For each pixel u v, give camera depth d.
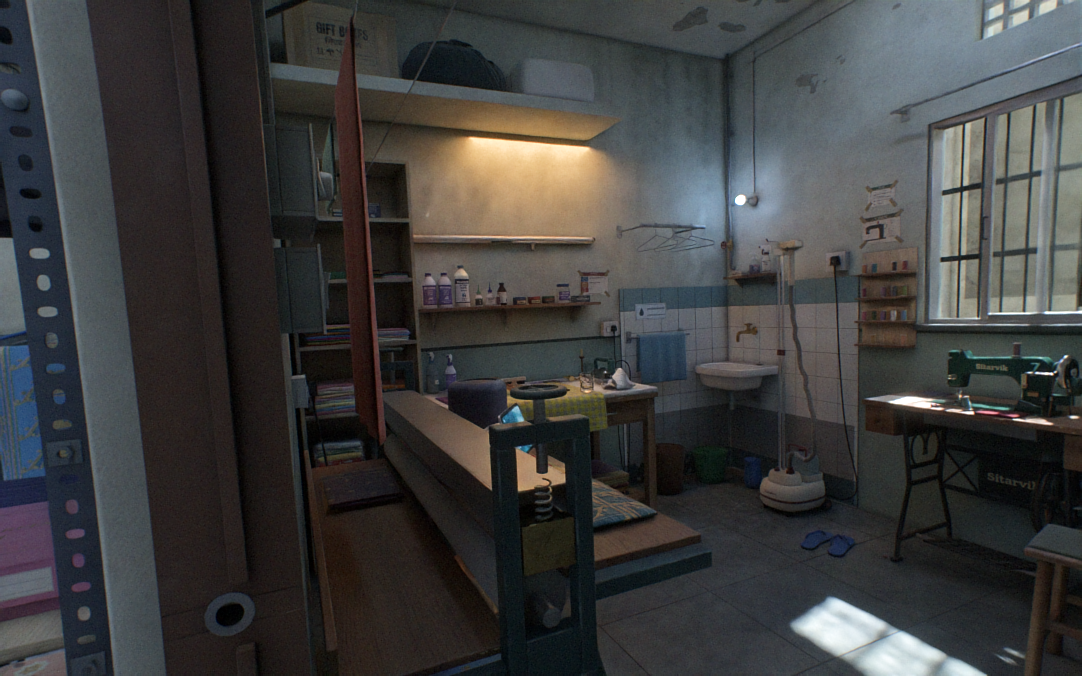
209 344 0.442
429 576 1.060
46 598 0.582
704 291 4.000
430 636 0.861
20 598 0.574
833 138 3.219
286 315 0.578
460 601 0.962
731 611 2.247
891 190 2.937
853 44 3.071
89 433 0.458
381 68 2.632
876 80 2.969
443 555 1.150
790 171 3.506
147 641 0.483
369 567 1.109
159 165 0.432
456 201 3.223
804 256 3.462
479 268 3.306
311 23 2.497
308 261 0.583
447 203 3.202
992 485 2.518
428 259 3.178
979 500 2.675
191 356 0.448
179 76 0.423
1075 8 2.256
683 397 3.982
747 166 3.825
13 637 0.543
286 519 0.485
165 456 0.445
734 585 2.452
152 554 0.480
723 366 4.000
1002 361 2.308
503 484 0.774
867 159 3.044
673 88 3.791
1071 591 2.112
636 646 2.046
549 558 0.814
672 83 3.785
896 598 2.290
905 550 2.711
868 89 3.011
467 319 3.295
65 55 0.437
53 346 1.256
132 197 0.426
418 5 3.066
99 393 0.458
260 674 0.485
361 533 1.287
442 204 3.191
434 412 1.519
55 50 0.434
